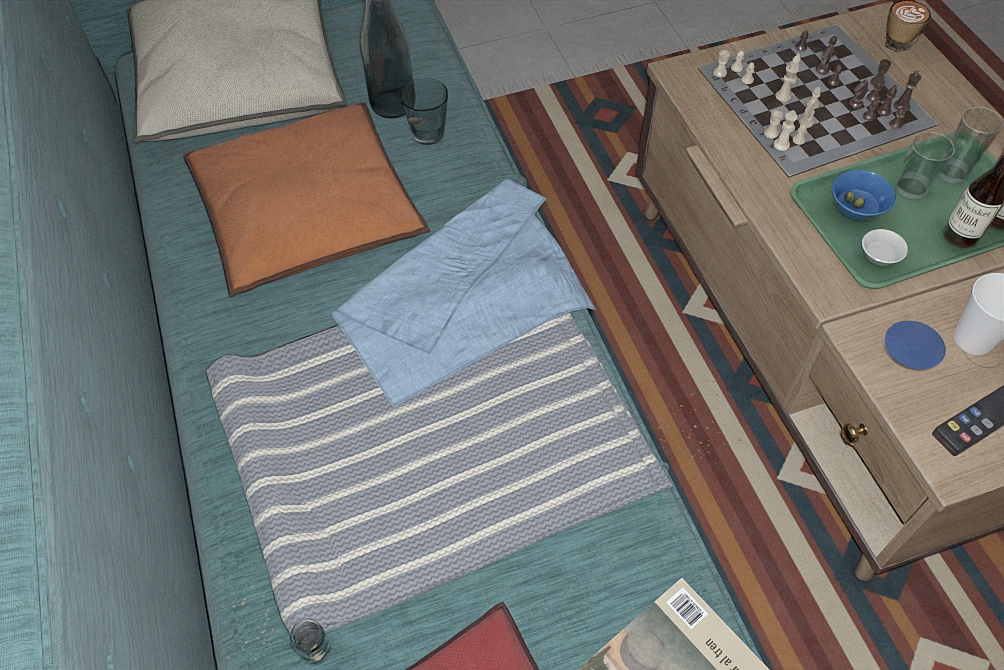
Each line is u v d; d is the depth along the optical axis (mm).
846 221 1579
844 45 1836
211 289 1512
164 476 1300
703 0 2613
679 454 1811
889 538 1562
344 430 1350
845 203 1591
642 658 1162
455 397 1379
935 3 2581
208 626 1349
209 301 1498
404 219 1504
